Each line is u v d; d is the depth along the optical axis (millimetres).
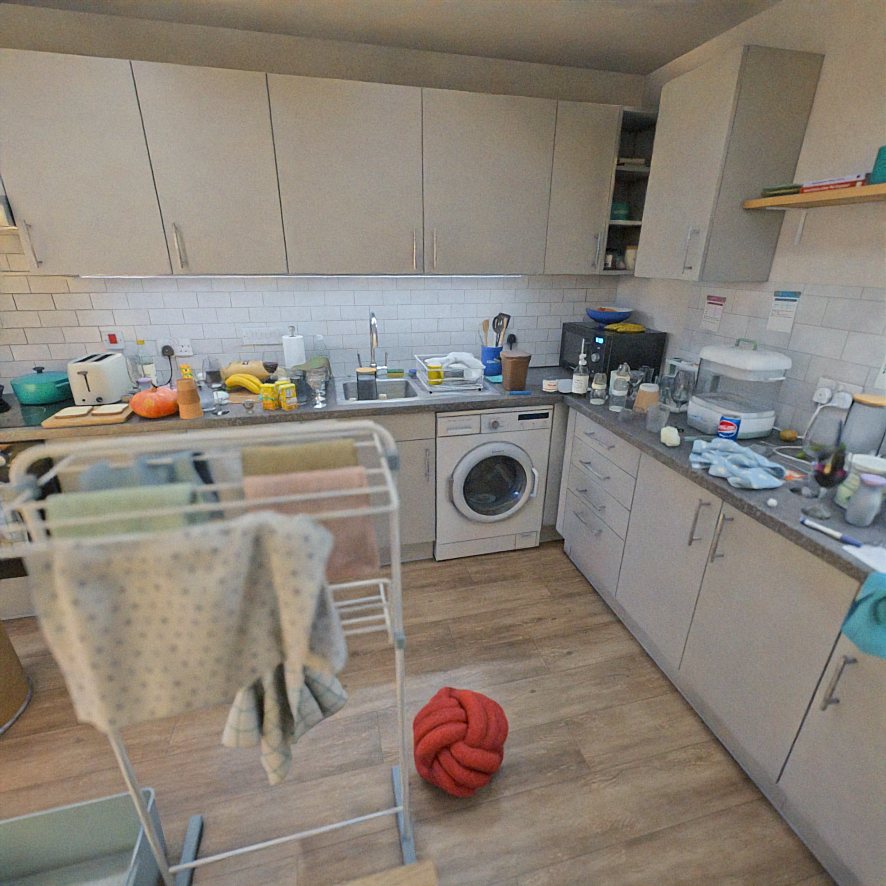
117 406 1915
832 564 1074
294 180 1904
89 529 702
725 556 1423
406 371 2645
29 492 712
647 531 1778
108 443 728
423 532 2392
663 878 1238
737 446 1457
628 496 1876
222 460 967
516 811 1384
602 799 1417
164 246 1878
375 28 1921
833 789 1156
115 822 1237
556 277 2659
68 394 2093
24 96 1619
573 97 2347
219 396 2118
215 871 1244
